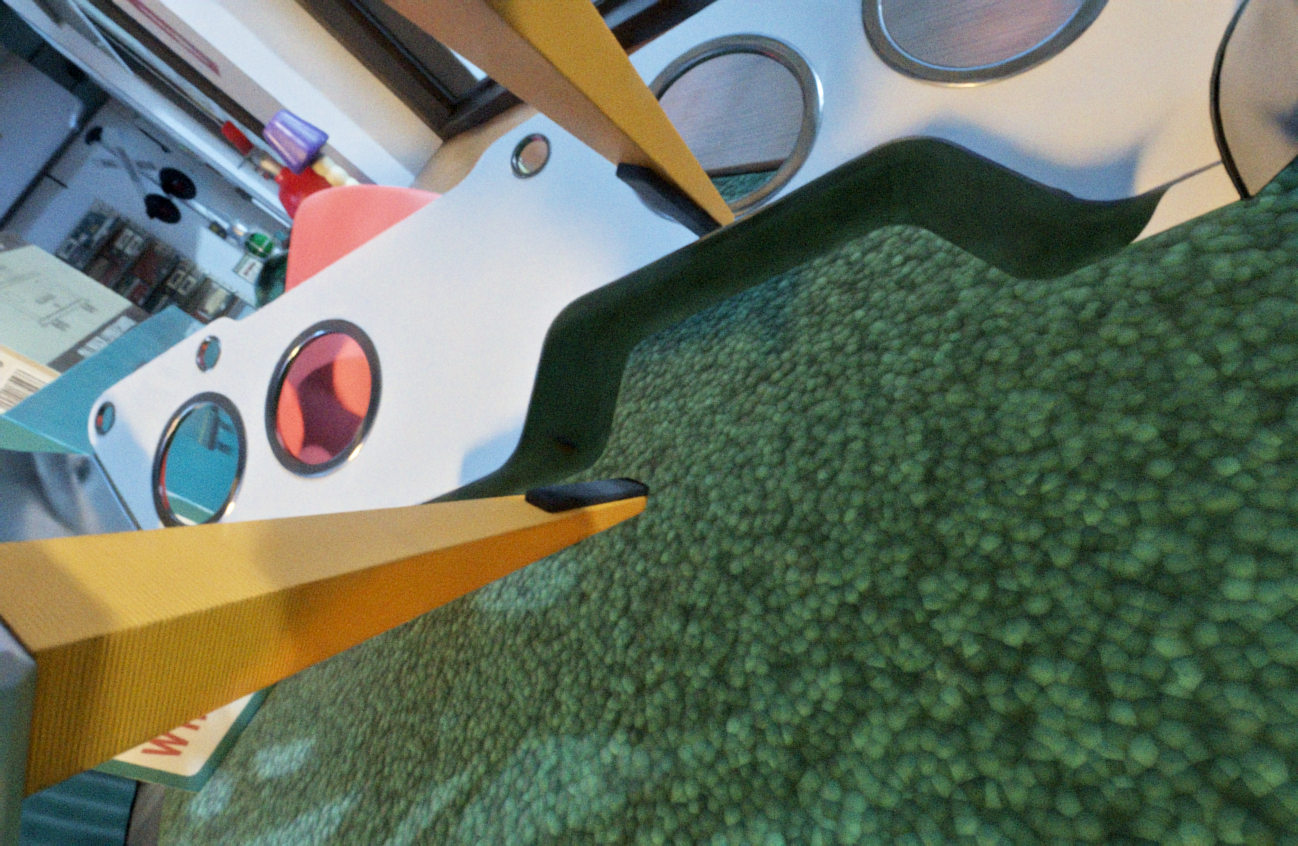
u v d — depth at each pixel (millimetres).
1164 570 98
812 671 129
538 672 185
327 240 193
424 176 1013
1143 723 90
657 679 154
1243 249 116
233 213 6927
